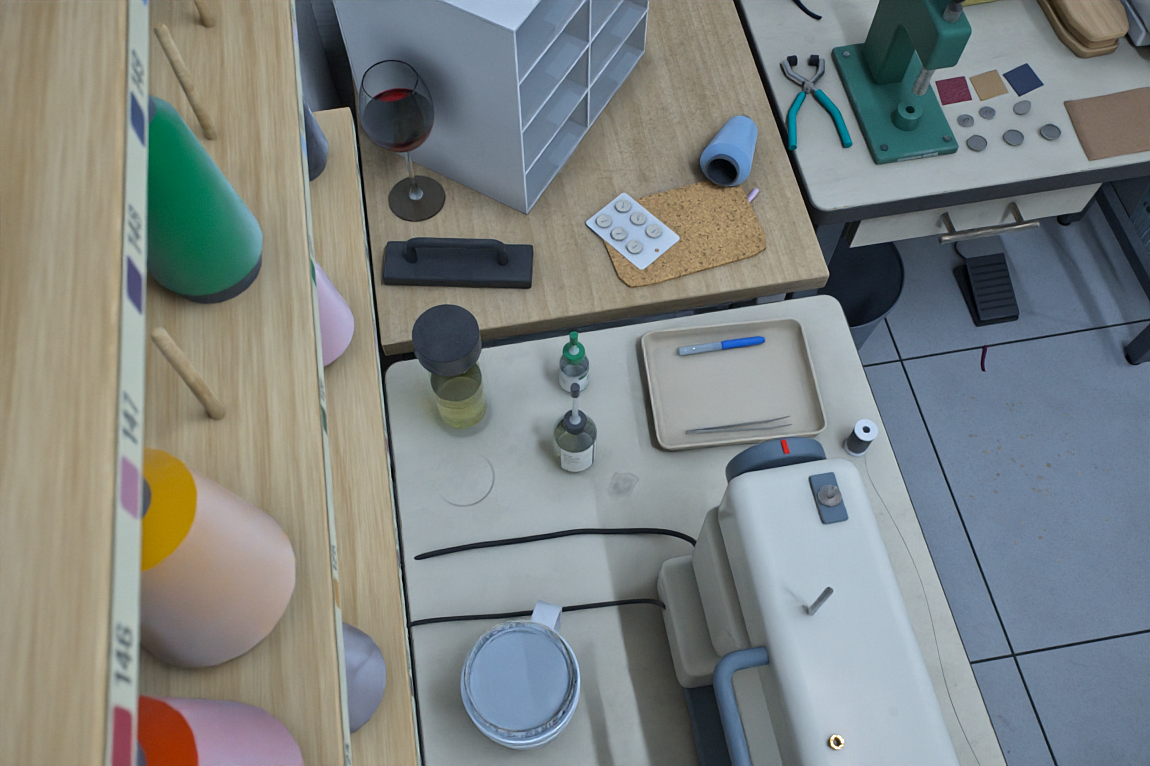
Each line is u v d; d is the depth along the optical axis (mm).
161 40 435
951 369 2003
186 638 340
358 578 601
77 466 192
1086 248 2135
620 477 1086
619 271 1203
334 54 1529
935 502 1874
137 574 196
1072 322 2052
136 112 242
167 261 417
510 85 1053
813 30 1389
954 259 2124
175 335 442
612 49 1269
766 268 1209
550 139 1203
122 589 187
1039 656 1744
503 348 1160
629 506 1071
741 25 1395
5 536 186
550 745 960
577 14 1146
